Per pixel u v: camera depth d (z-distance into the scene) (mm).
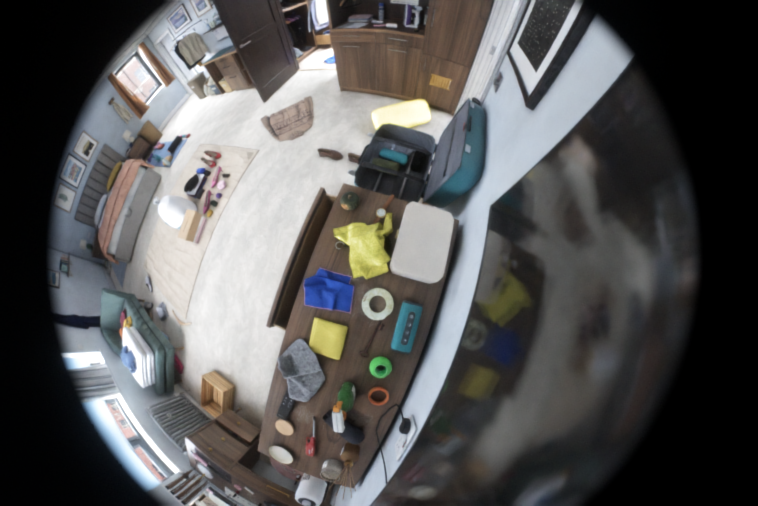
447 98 1672
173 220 1383
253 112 1999
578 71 112
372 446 550
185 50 949
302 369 601
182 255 1583
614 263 79
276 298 701
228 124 1985
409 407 549
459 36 910
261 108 2007
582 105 135
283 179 1724
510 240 275
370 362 628
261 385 1339
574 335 105
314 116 1904
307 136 1834
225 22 632
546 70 188
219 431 828
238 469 585
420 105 1640
